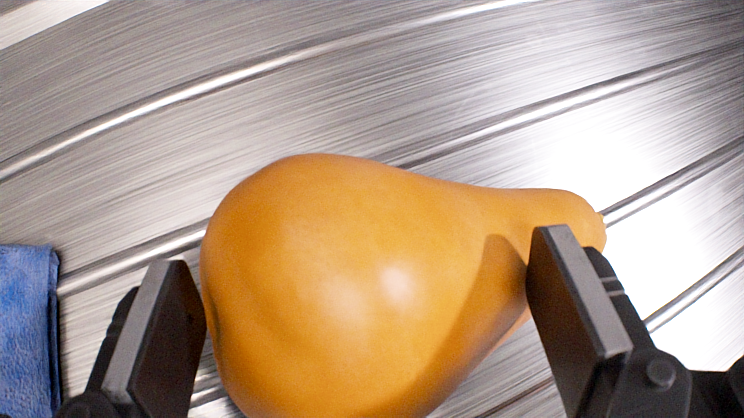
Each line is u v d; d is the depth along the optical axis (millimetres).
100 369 82
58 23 150
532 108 172
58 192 142
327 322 84
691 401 66
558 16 185
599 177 176
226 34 160
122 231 145
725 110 197
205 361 143
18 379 120
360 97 165
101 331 138
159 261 101
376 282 86
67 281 136
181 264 103
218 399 142
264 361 88
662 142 185
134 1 157
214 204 151
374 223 90
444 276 94
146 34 156
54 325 132
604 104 182
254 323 89
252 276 88
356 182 97
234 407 142
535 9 184
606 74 185
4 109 142
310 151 159
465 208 110
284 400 87
